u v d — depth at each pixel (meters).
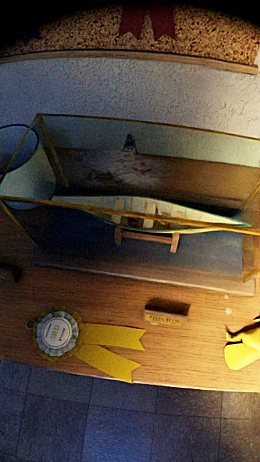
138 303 0.362
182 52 0.295
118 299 0.364
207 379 0.323
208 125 0.418
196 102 0.378
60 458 0.886
